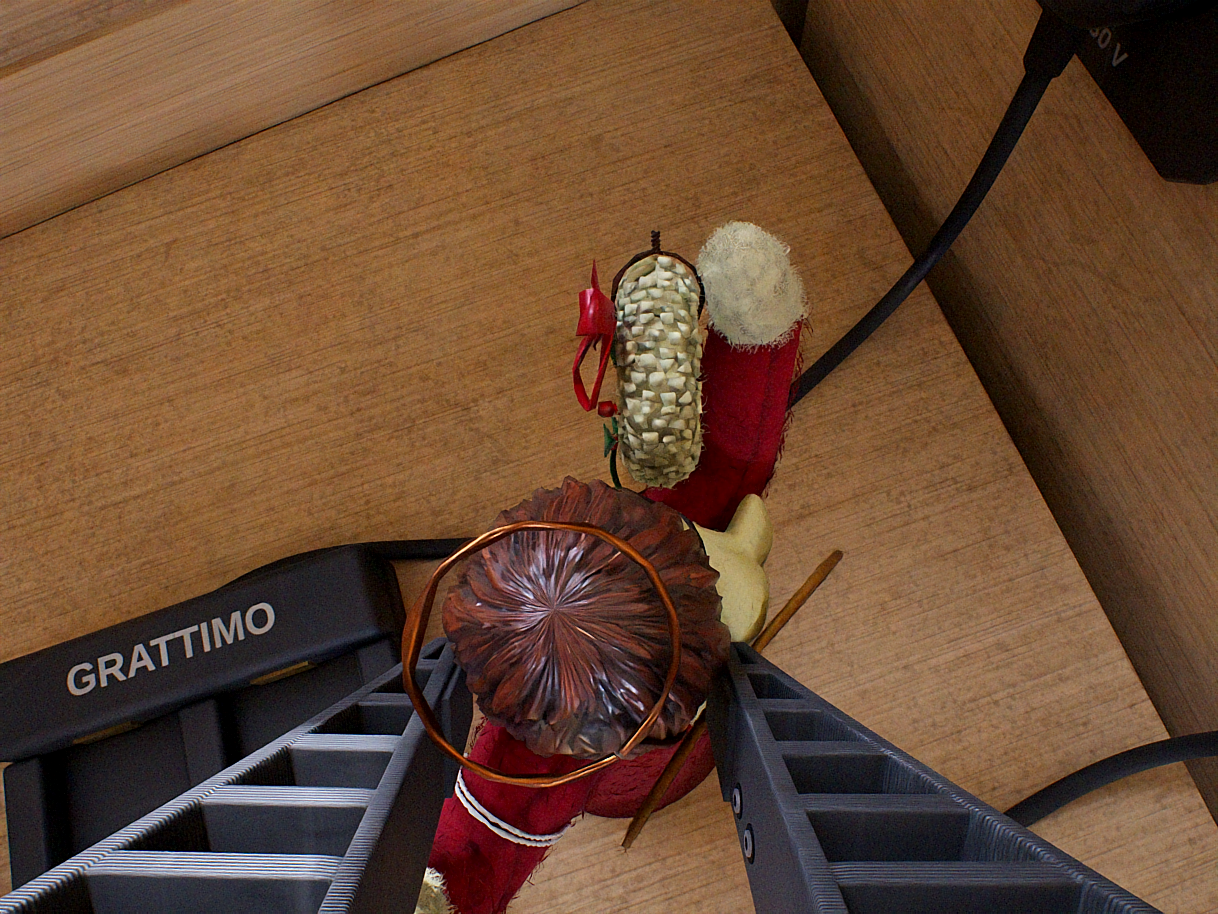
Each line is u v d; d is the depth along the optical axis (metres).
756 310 0.107
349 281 0.293
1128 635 0.262
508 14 0.319
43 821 0.217
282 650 0.220
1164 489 0.224
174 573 0.262
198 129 0.308
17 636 0.259
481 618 0.087
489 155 0.306
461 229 0.296
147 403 0.283
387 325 0.286
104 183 0.311
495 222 0.296
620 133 0.305
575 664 0.083
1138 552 0.244
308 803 0.073
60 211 0.313
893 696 0.233
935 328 0.269
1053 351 0.253
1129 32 0.174
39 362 0.293
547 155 0.304
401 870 0.076
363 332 0.286
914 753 0.227
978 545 0.245
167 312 0.295
